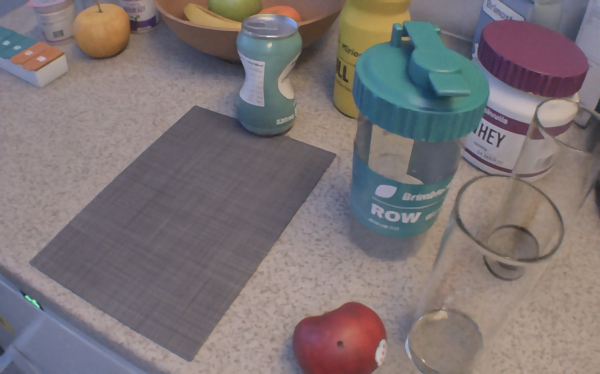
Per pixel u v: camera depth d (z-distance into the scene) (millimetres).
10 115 552
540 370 349
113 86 597
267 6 712
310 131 544
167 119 552
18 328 645
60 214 445
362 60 341
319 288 402
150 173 486
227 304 385
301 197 471
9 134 527
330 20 580
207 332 366
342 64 529
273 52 461
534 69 419
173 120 551
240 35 471
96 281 393
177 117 555
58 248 414
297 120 557
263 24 481
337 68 545
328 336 306
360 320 314
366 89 319
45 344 604
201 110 562
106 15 604
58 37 664
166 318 373
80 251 413
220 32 533
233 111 565
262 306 388
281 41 460
